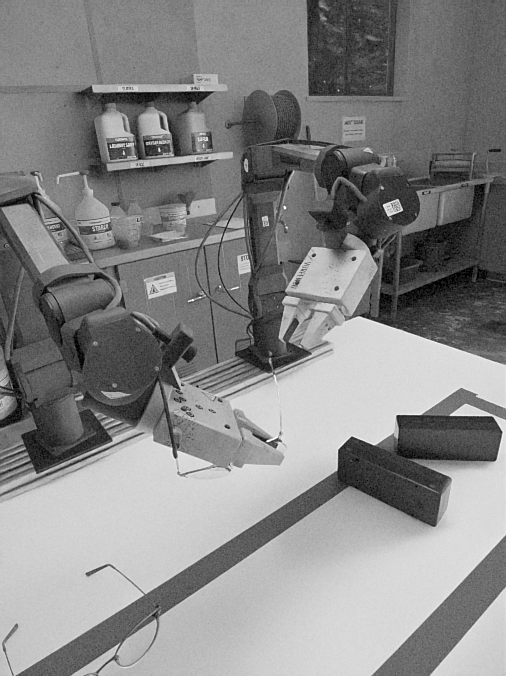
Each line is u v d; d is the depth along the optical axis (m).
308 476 0.674
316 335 0.510
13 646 0.462
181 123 2.324
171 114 2.434
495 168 4.018
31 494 0.678
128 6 2.136
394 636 0.446
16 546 0.587
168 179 2.541
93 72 2.138
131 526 0.607
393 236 0.546
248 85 2.664
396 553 0.537
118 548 0.574
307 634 0.455
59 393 0.702
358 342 1.093
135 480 0.693
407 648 0.434
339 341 1.106
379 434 0.755
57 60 2.031
